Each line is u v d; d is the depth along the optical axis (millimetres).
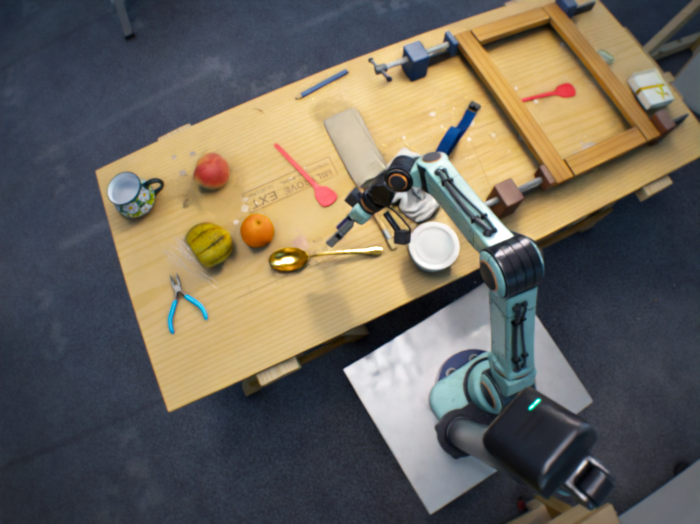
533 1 1172
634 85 1022
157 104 2000
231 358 916
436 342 1064
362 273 959
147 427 1587
